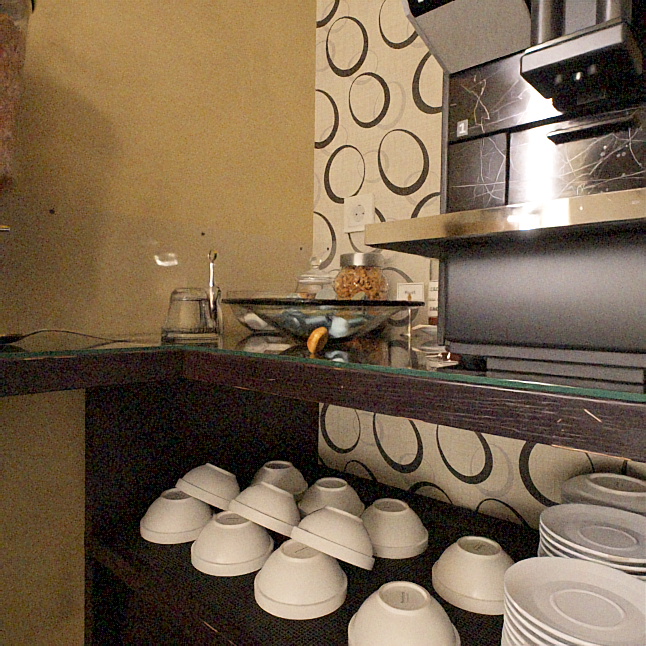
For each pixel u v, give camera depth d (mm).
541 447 932
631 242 345
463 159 535
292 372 529
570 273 371
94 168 894
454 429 1052
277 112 1218
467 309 427
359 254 1051
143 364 629
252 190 1167
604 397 336
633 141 427
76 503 888
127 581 785
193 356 655
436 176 1076
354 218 1220
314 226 1322
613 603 458
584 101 448
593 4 406
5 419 801
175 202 1018
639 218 309
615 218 318
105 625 897
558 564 516
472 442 1025
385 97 1164
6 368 516
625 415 321
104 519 890
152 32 970
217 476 930
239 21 1125
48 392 848
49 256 843
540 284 386
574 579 499
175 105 1011
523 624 442
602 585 488
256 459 1153
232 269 1130
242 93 1137
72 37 860
